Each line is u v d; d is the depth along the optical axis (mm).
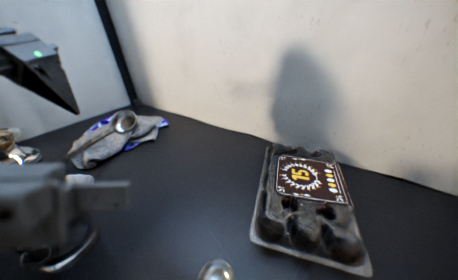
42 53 197
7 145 402
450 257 243
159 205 344
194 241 280
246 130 566
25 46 188
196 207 335
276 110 463
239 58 463
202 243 277
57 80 203
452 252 248
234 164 439
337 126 393
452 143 302
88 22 673
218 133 581
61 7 604
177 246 275
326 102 386
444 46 259
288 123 460
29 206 85
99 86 762
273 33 384
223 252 264
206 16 457
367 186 357
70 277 246
